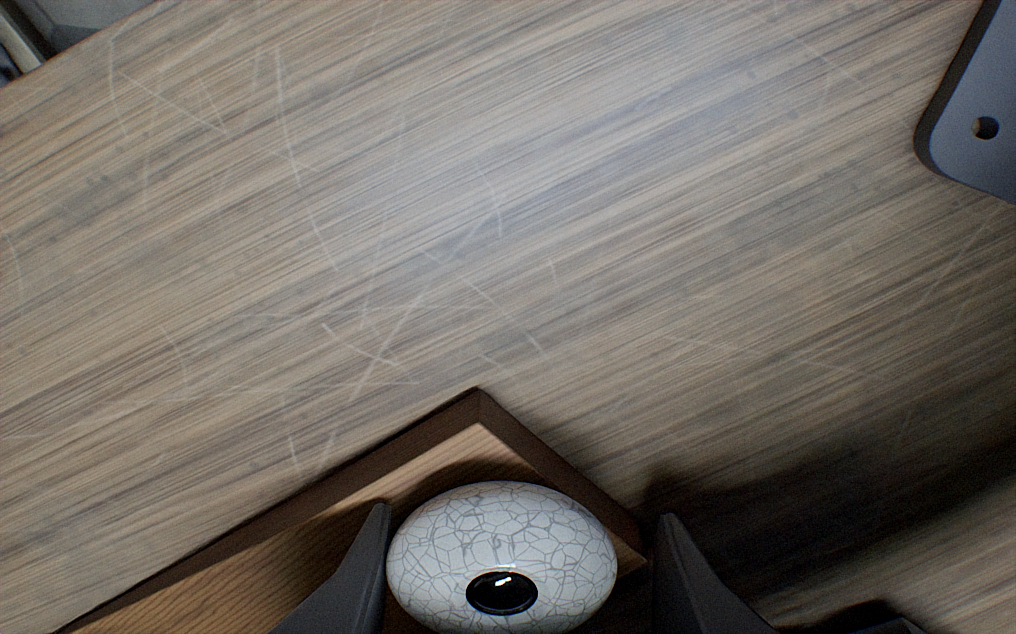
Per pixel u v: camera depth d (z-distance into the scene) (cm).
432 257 24.7
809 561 26.8
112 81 23.6
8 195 24.3
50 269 24.7
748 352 25.3
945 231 24.5
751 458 26.0
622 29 23.3
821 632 27.4
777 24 23.3
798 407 25.7
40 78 23.5
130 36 23.3
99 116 23.8
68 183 24.2
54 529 26.5
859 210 24.4
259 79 23.6
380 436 25.8
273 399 25.6
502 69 23.6
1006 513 26.5
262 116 23.8
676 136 24.0
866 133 23.9
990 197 24.3
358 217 24.4
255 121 23.9
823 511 26.4
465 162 24.1
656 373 25.4
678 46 23.4
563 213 24.4
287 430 25.8
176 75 23.6
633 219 24.5
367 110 23.8
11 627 27.4
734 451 25.9
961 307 25.0
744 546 26.6
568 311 25.0
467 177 24.2
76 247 24.6
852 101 23.7
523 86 23.7
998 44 22.3
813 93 23.7
